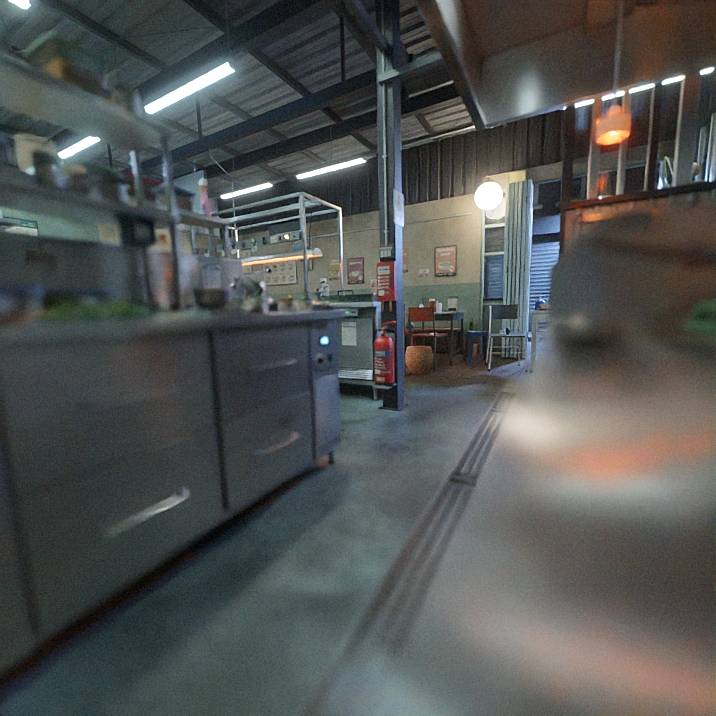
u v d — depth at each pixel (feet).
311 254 11.651
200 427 3.801
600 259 3.364
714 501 0.367
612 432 0.566
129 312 3.260
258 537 4.410
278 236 11.077
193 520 3.775
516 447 0.521
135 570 3.334
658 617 0.236
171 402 3.501
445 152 18.964
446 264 19.553
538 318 13.725
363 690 2.626
